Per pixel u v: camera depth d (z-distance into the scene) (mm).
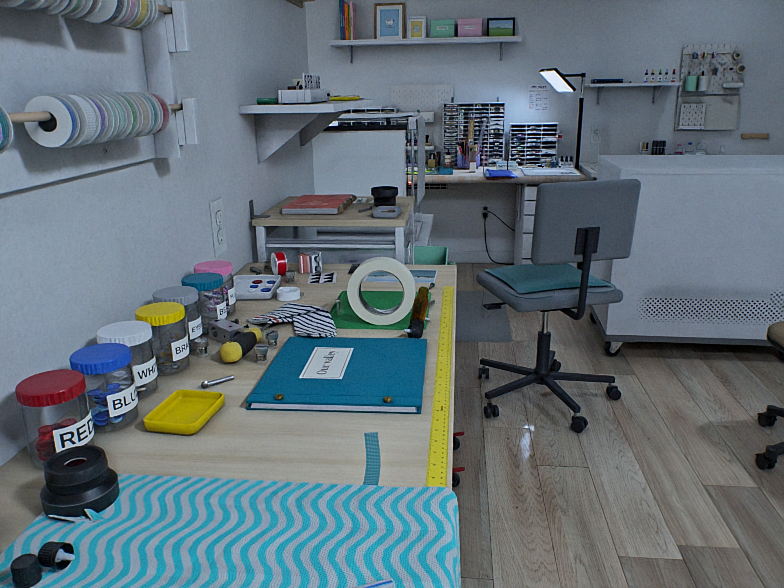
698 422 2634
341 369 940
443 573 553
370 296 1298
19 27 732
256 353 984
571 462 2369
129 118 833
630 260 3084
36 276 789
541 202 2287
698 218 2986
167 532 613
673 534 1982
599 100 4594
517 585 1789
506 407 2782
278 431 793
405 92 4732
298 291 1294
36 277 789
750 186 2915
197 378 944
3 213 730
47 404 693
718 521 2037
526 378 2788
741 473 2285
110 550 590
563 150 4764
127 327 881
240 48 1505
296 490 674
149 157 1043
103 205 936
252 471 711
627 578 1808
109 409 785
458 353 3356
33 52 756
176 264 1181
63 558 563
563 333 3602
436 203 4975
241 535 607
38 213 791
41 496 639
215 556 581
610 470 2316
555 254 2373
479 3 4528
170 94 1033
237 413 839
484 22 4561
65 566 569
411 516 628
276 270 1440
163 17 999
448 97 4712
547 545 1943
